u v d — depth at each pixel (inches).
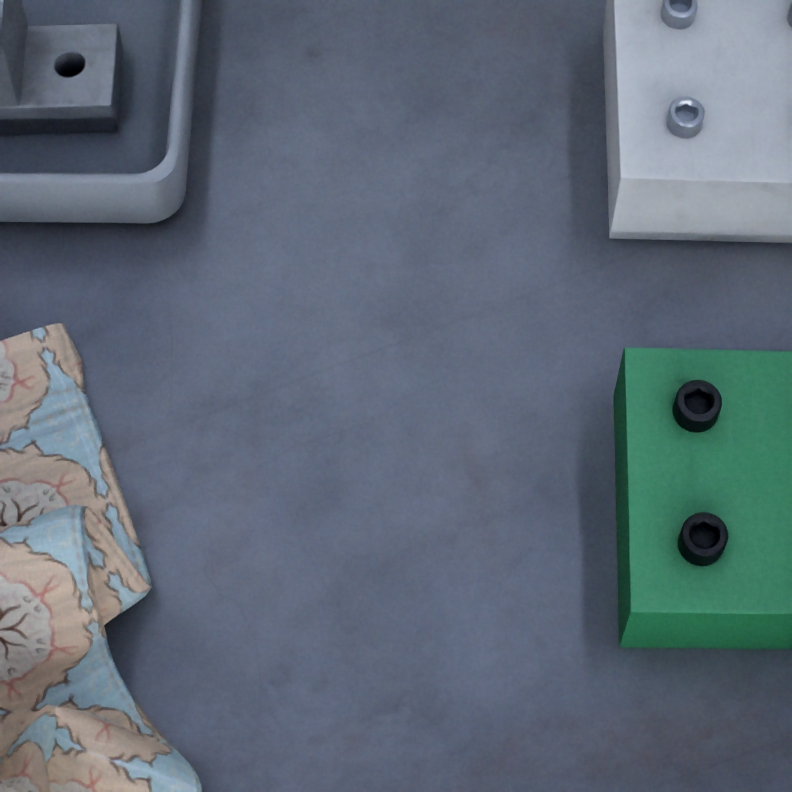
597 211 18.64
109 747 15.56
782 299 18.24
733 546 16.21
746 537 16.24
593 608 16.98
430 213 18.63
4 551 15.90
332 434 17.68
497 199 18.69
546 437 17.66
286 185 18.77
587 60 19.36
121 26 19.42
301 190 18.74
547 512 17.36
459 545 17.23
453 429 17.70
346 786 16.33
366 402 17.81
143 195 17.99
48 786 14.89
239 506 17.39
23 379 17.81
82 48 18.70
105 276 18.37
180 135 18.05
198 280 18.34
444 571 17.13
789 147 17.65
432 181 18.78
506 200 18.69
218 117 19.10
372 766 16.40
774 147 17.65
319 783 16.34
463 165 18.85
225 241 18.52
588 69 19.32
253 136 19.00
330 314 18.19
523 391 17.85
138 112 18.99
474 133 19.01
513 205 18.67
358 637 16.88
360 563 17.16
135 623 16.94
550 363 17.97
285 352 18.02
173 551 17.22
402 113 19.10
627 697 16.64
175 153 17.93
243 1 19.68
